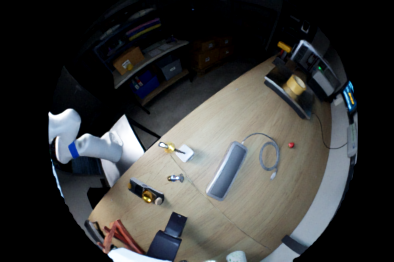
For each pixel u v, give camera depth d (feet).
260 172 0.896
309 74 1.255
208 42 3.846
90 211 1.283
